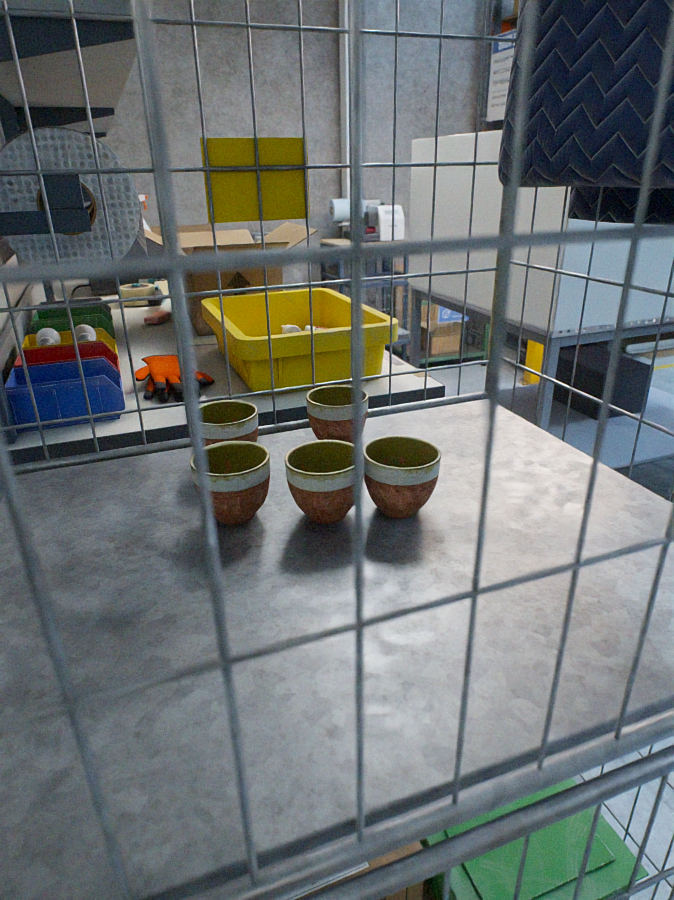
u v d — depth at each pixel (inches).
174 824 14.44
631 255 9.58
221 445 27.57
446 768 15.64
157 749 16.33
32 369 38.97
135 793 15.18
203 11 126.57
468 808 13.94
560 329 72.43
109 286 76.83
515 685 18.09
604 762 15.17
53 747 16.45
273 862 13.99
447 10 143.31
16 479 31.07
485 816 34.60
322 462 27.89
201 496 8.57
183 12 125.43
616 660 18.92
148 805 14.89
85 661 19.34
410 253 8.23
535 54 26.87
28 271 6.69
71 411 36.98
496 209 78.41
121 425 37.21
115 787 15.34
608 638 19.81
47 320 51.81
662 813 50.18
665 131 21.22
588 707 17.31
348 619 20.89
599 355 110.16
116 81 49.42
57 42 29.00
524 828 15.19
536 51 26.80
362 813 12.86
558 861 32.29
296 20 133.17
